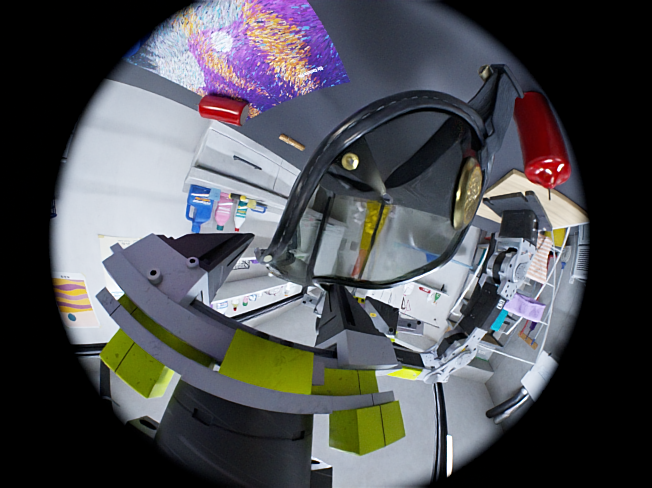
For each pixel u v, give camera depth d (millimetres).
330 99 145
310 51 70
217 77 96
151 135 312
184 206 633
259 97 152
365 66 78
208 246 65
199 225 650
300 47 65
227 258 70
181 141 472
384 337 74
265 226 1250
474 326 154
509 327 720
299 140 287
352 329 71
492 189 144
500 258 150
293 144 294
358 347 60
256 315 514
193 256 53
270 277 1429
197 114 465
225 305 929
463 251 1424
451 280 1496
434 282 1643
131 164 282
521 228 108
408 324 139
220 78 99
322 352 63
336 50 66
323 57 77
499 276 144
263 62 84
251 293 1038
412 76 69
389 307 140
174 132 413
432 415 477
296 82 120
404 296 1878
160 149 392
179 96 110
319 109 171
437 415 138
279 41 56
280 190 636
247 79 111
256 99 157
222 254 74
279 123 228
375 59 66
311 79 112
